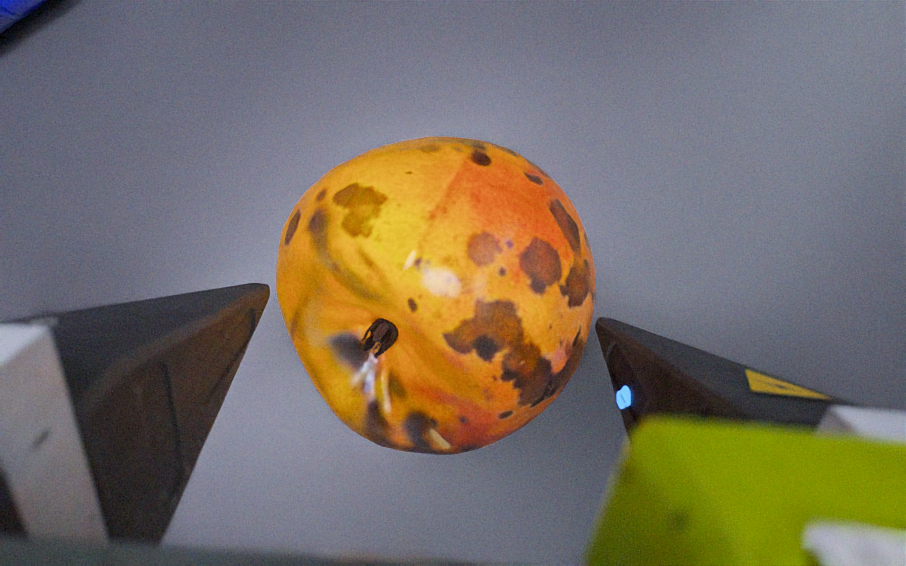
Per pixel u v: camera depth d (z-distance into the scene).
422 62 0.156
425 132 0.155
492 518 0.153
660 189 0.153
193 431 0.075
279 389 0.156
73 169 0.158
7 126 0.159
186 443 0.073
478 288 0.078
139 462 0.060
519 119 0.155
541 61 0.155
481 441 0.103
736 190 0.152
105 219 0.158
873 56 0.152
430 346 0.085
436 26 0.156
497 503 0.153
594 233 0.153
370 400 0.107
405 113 0.156
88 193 0.158
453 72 0.155
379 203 0.084
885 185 0.151
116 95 0.158
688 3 0.154
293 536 0.155
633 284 0.153
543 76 0.154
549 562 0.153
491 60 0.155
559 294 0.086
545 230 0.086
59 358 0.054
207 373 0.080
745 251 0.152
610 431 0.153
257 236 0.156
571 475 0.153
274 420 0.156
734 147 0.153
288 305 0.105
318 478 0.155
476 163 0.090
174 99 0.158
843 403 0.071
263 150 0.157
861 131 0.152
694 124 0.153
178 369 0.068
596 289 0.153
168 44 0.158
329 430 0.155
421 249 0.079
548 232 0.087
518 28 0.155
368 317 0.105
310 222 0.094
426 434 0.105
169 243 0.157
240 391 0.156
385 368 0.108
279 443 0.155
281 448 0.155
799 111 0.152
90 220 0.158
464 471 0.154
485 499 0.153
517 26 0.155
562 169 0.154
